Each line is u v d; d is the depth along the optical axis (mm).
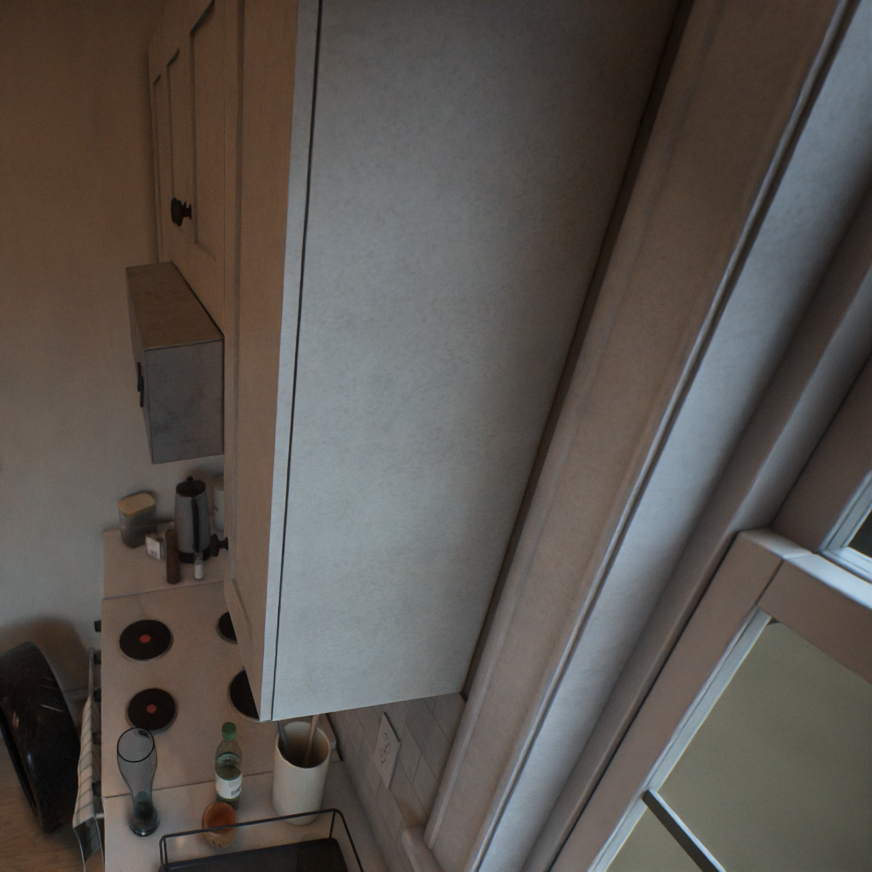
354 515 633
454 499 635
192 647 1685
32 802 2386
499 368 560
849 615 416
